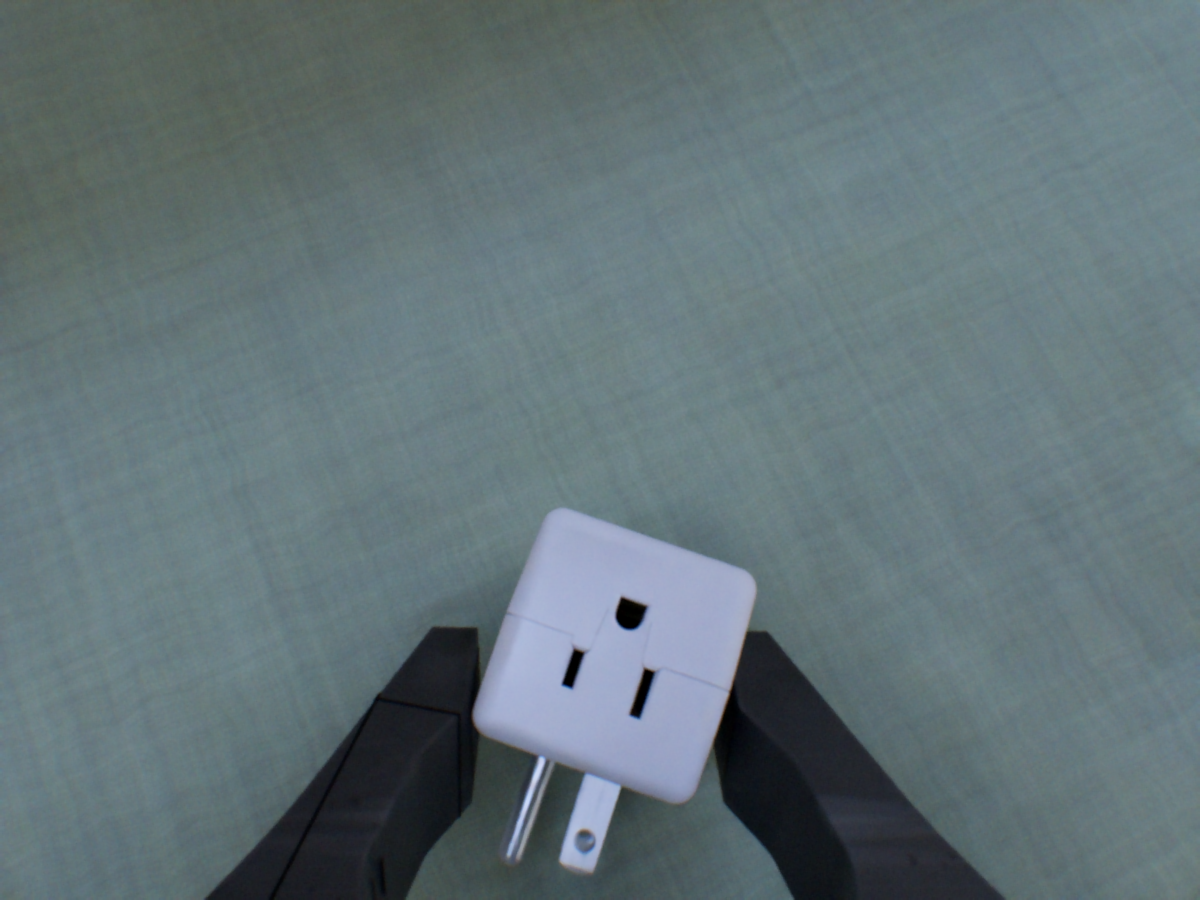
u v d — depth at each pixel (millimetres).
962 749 196
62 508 205
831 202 228
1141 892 190
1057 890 190
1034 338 220
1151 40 242
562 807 191
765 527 207
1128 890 190
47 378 212
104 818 189
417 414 212
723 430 213
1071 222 228
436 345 216
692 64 237
